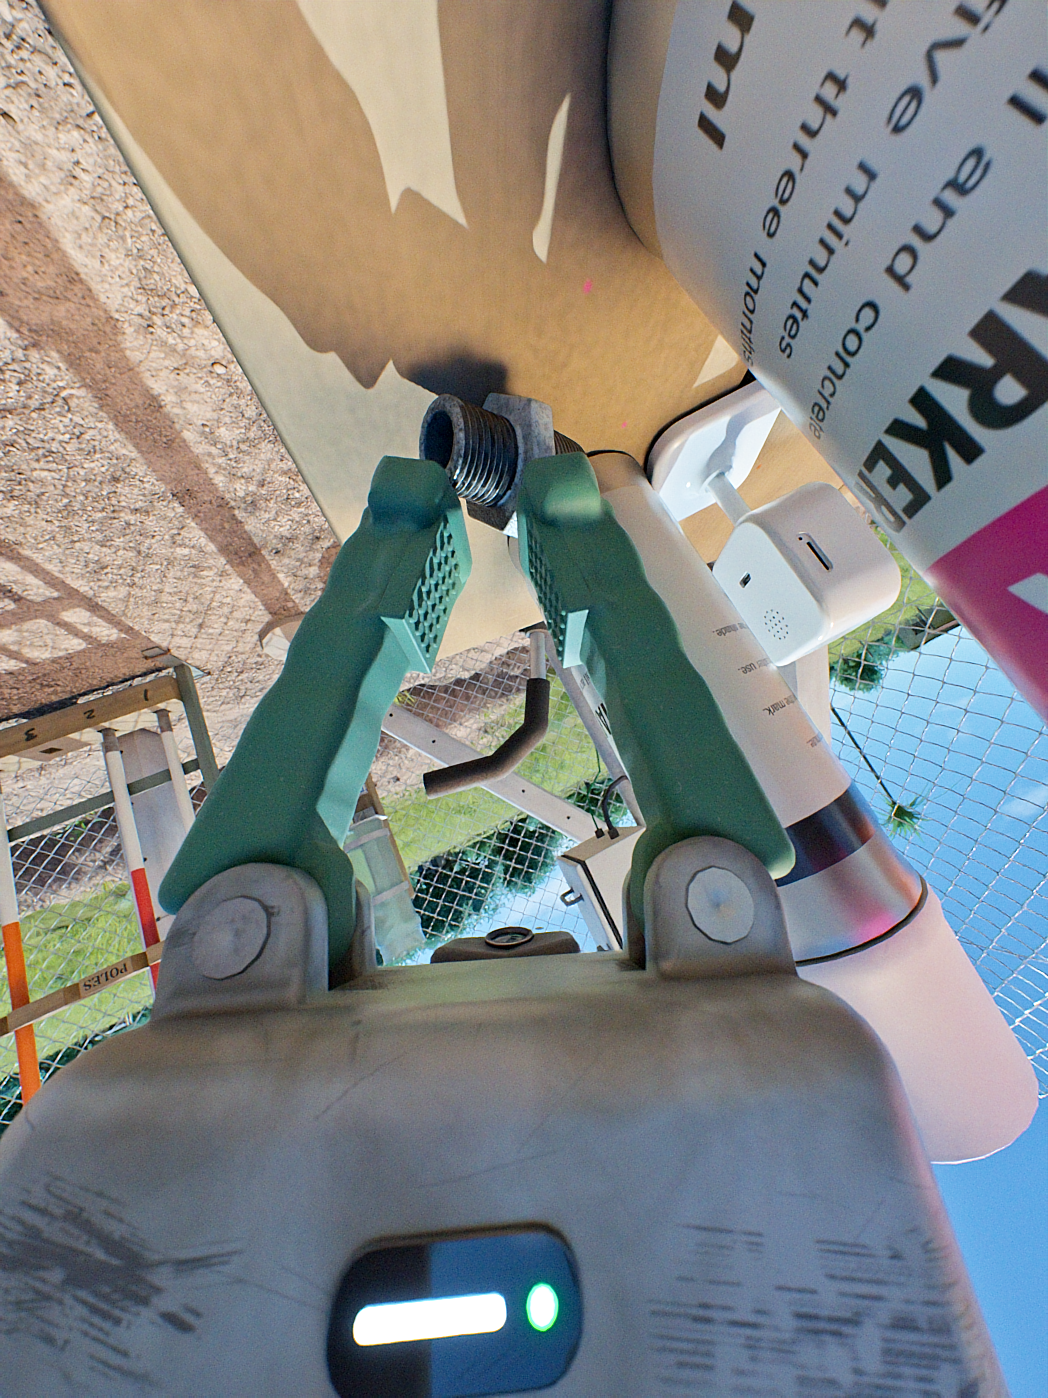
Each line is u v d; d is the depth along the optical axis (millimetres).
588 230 85
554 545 83
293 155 60
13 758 1059
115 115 52
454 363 96
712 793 62
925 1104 96
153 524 819
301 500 915
